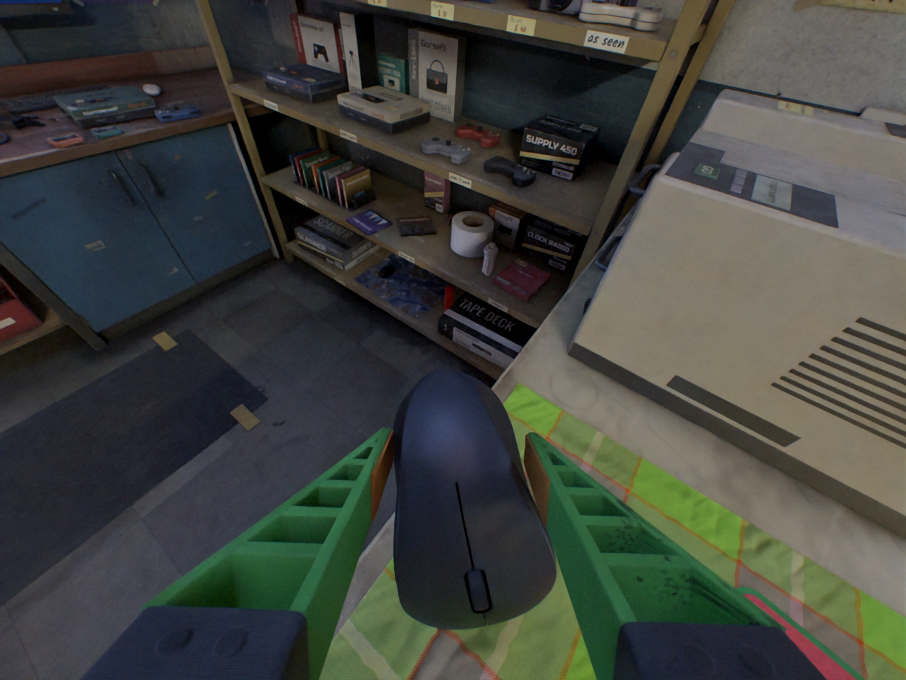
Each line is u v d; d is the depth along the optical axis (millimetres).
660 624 61
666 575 75
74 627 915
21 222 1139
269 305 1744
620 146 1046
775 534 335
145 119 1329
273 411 1363
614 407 418
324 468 1232
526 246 1309
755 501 354
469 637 268
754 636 60
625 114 994
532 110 1134
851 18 688
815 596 302
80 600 952
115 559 1017
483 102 1214
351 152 1751
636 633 60
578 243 1208
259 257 1931
